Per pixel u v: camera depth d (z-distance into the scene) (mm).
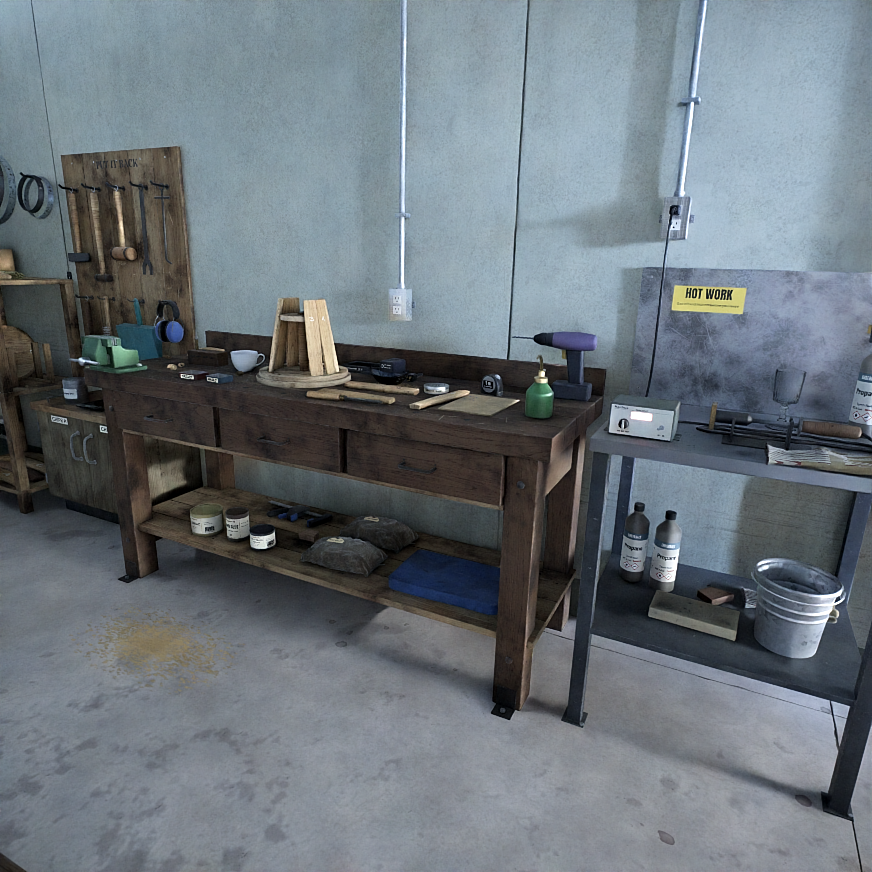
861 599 1854
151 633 2124
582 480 2157
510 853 1367
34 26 2804
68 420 2835
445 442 1653
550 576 2115
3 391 2884
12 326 3137
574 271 1997
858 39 1549
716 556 2014
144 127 2657
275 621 2216
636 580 1916
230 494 2764
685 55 1720
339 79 2200
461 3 1952
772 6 1609
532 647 1745
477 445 1612
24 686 1849
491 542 2384
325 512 2597
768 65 1642
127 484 2368
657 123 1790
